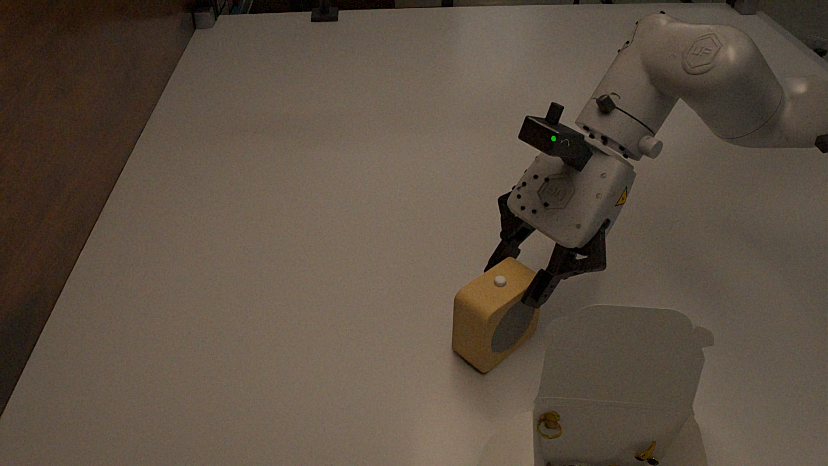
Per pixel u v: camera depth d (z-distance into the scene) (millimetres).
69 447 621
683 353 512
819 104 583
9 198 686
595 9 1510
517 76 1236
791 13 3416
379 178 974
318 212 910
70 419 646
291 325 745
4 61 683
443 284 796
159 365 701
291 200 933
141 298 781
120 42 1008
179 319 754
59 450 618
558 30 1411
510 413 650
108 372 693
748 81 546
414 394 670
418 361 703
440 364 700
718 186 952
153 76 1156
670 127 1085
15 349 683
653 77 608
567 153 594
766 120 595
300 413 652
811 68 1267
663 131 1075
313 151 1034
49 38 783
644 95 617
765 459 604
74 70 849
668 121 1101
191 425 641
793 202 920
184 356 710
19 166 708
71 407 657
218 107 1152
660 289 785
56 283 780
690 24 591
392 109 1139
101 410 655
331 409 656
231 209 918
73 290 792
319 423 643
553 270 649
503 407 656
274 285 797
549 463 584
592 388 540
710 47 549
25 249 714
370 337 731
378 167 997
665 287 788
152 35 1157
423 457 613
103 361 705
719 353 706
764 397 659
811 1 3566
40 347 720
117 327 744
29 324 714
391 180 970
